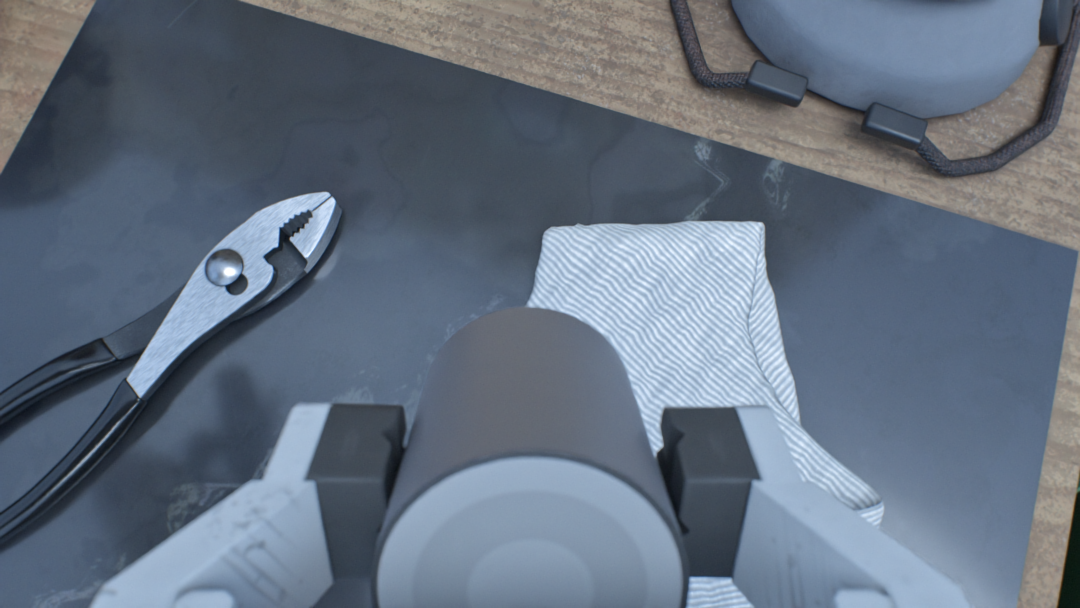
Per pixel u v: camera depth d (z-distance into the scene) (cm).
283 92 33.1
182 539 8.3
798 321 30.4
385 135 32.6
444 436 9.0
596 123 32.6
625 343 29.5
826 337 30.2
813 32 30.4
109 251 31.4
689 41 33.1
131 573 7.8
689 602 27.2
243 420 29.6
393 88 33.1
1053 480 29.0
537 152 32.3
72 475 28.2
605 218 31.5
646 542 8.4
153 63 33.6
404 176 32.1
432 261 31.2
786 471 9.5
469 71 33.3
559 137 32.5
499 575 8.5
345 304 30.7
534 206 31.7
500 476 8.1
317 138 32.6
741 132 32.7
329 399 29.8
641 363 29.4
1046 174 32.1
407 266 31.1
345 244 31.4
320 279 31.0
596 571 8.5
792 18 30.7
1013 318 30.3
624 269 29.3
